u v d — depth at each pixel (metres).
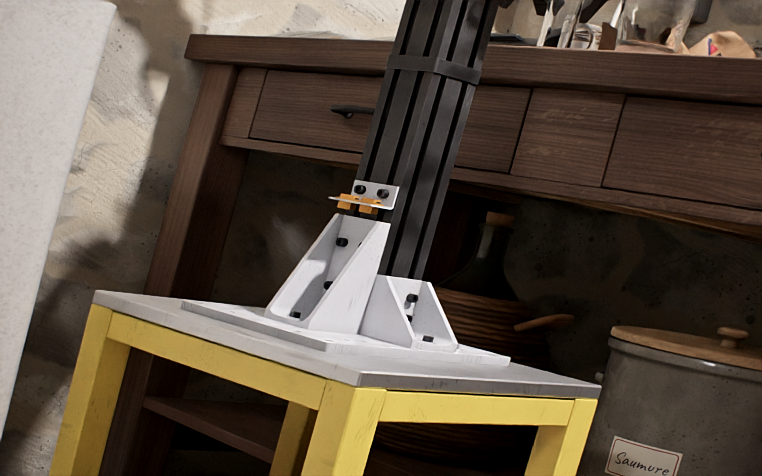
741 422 1.434
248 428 1.831
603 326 2.120
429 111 1.262
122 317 1.271
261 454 1.718
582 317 2.153
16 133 1.177
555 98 1.473
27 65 1.170
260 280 2.160
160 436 1.966
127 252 1.999
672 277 2.040
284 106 1.828
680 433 1.444
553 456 1.269
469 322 1.809
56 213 1.228
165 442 1.974
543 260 2.235
